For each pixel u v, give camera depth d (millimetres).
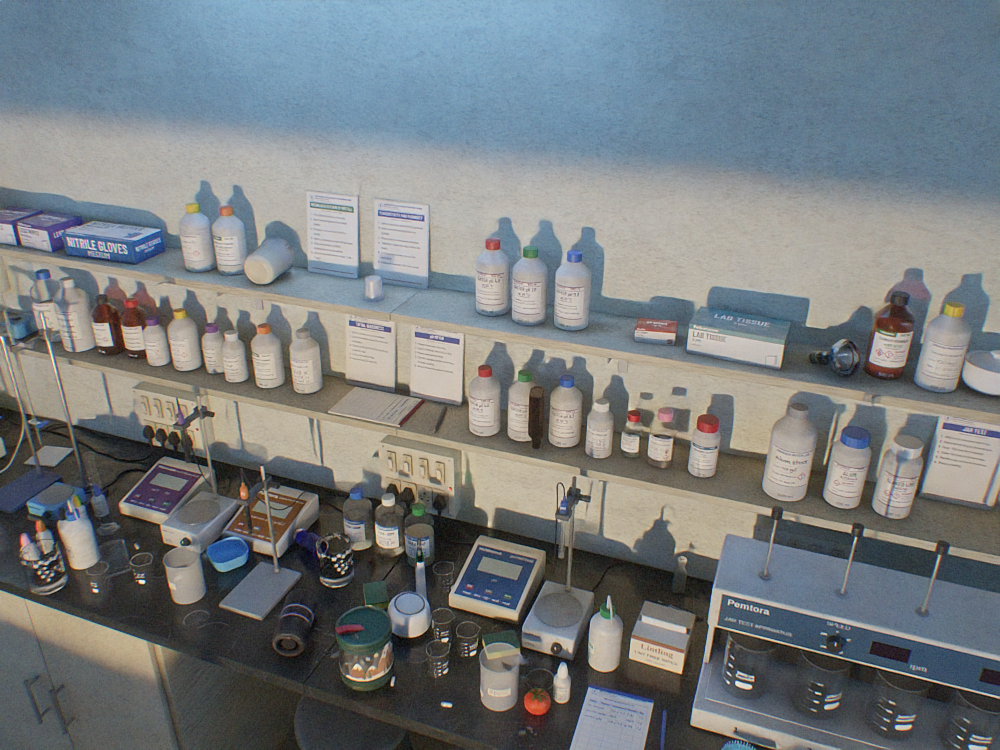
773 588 1680
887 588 1683
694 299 1929
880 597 1659
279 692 2725
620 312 2008
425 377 2264
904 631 1575
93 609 2106
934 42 1552
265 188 2218
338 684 1905
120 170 2366
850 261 1771
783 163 1737
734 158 1767
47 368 2842
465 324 1946
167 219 2381
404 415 2194
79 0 2176
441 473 2326
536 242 2008
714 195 1814
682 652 1920
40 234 2351
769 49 1656
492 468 2343
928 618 1607
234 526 2342
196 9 2067
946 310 1631
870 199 1706
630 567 2285
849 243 1757
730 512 2132
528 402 2045
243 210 2273
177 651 2190
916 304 1760
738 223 1821
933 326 1643
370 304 2046
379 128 2028
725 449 2062
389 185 2084
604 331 1921
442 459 2312
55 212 2456
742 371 1748
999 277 1681
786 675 1866
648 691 1900
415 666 1957
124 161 2348
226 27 2058
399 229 2112
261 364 2292
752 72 1684
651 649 1952
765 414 1986
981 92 1558
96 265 2277
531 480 2313
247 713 2563
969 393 1674
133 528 2403
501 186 1980
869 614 1616
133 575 2223
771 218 1792
